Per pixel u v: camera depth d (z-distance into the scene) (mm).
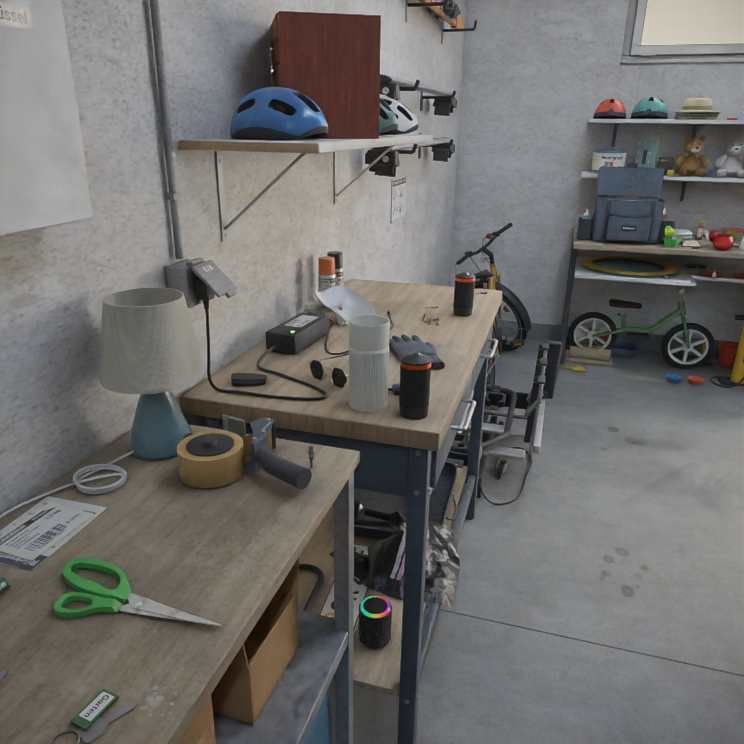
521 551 2296
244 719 1037
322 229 2029
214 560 832
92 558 833
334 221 2127
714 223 3975
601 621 1977
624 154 3819
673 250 3524
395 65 2603
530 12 3866
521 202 4264
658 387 3750
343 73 1394
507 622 1968
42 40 804
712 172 3882
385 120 1679
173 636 708
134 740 589
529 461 2910
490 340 2016
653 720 1649
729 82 3699
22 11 770
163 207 1212
